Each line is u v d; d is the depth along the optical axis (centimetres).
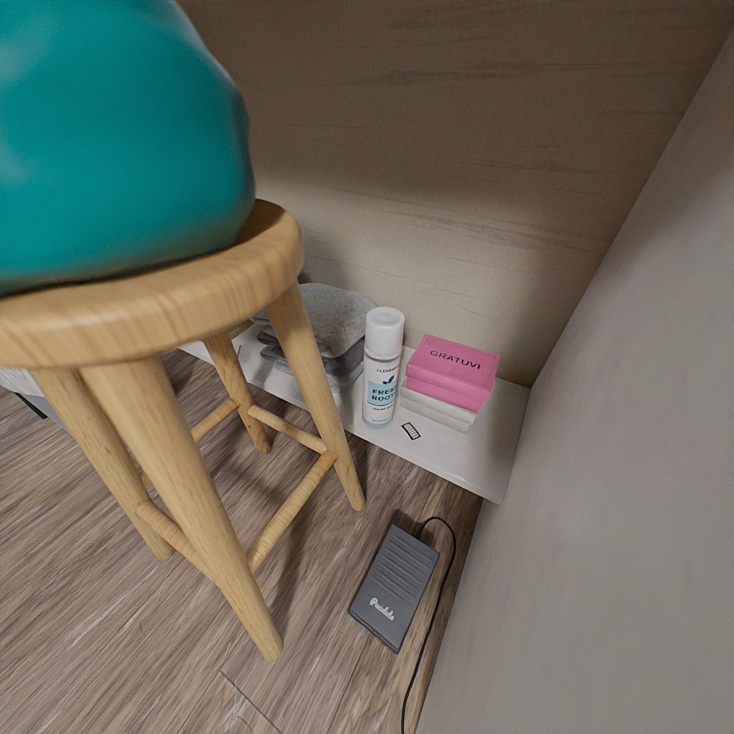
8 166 10.6
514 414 50.8
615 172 35.5
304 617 44.9
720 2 26.5
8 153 10.5
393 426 48.7
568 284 44.4
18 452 65.2
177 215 14.3
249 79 50.7
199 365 86.6
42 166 11.0
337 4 39.5
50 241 11.9
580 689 12.2
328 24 41.2
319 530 53.9
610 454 17.4
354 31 40.2
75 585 47.6
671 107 30.9
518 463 40.3
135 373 16.3
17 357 13.2
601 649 12.0
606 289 32.1
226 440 67.8
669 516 11.3
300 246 20.9
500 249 46.3
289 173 57.0
